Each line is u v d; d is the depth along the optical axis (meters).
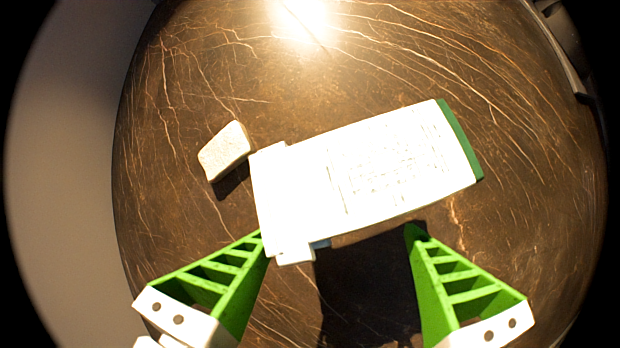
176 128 0.219
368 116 0.164
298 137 0.177
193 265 0.065
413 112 0.078
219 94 0.204
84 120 0.197
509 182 0.124
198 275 0.066
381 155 0.076
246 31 0.207
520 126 0.121
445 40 0.148
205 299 0.059
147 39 0.294
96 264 0.184
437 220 0.142
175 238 0.206
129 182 0.244
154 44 0.275
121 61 0.275
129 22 0.259
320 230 0.074
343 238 0.160
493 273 0.119
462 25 0.141
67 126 0.152
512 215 0.119
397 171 0.073
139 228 0.230
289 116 0.181
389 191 0.072
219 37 0.218
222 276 0.066
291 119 0.180
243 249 0.084
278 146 0.089
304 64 0.182
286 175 0.084
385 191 0.072
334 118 0.170
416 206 0.067
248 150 0.174
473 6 0.134
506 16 0.115
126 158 0.253
